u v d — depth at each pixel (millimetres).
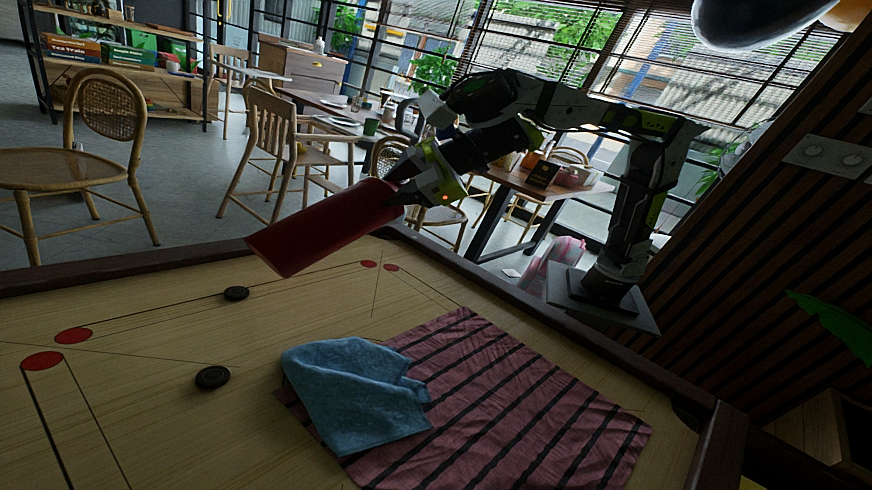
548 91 423
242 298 533
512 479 384
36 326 416
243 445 353
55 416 338
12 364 371
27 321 419
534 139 476
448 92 442
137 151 1469
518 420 455
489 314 650
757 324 1090
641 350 1328
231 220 2160
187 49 3317
